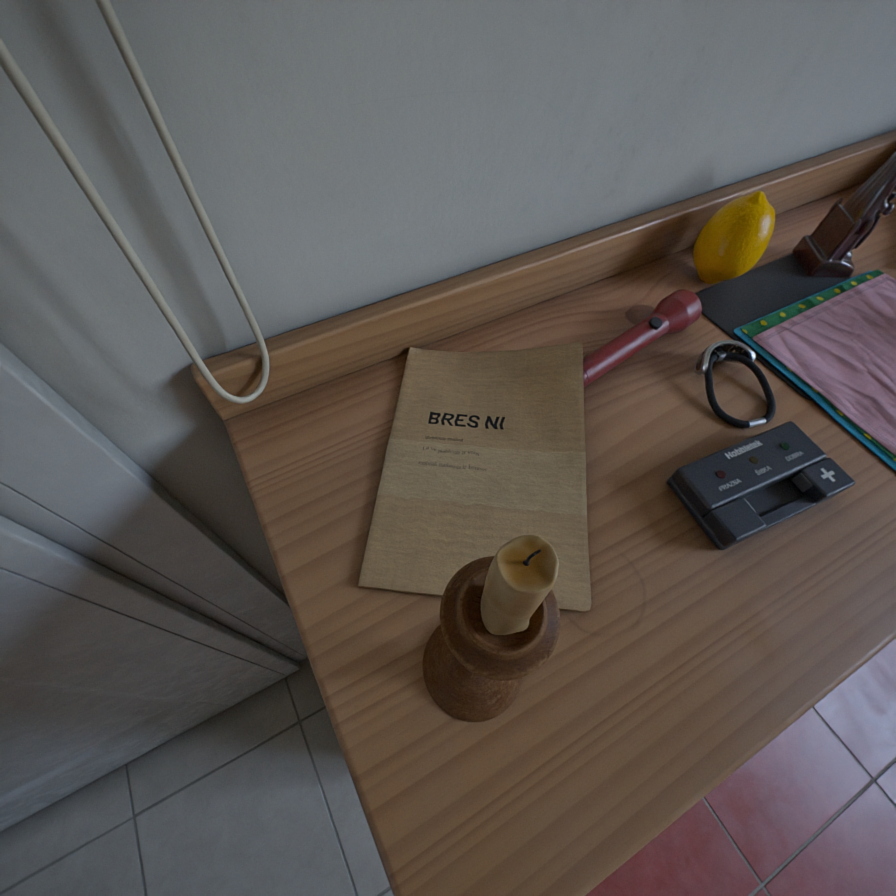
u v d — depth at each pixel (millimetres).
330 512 317
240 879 822
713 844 863
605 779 240
